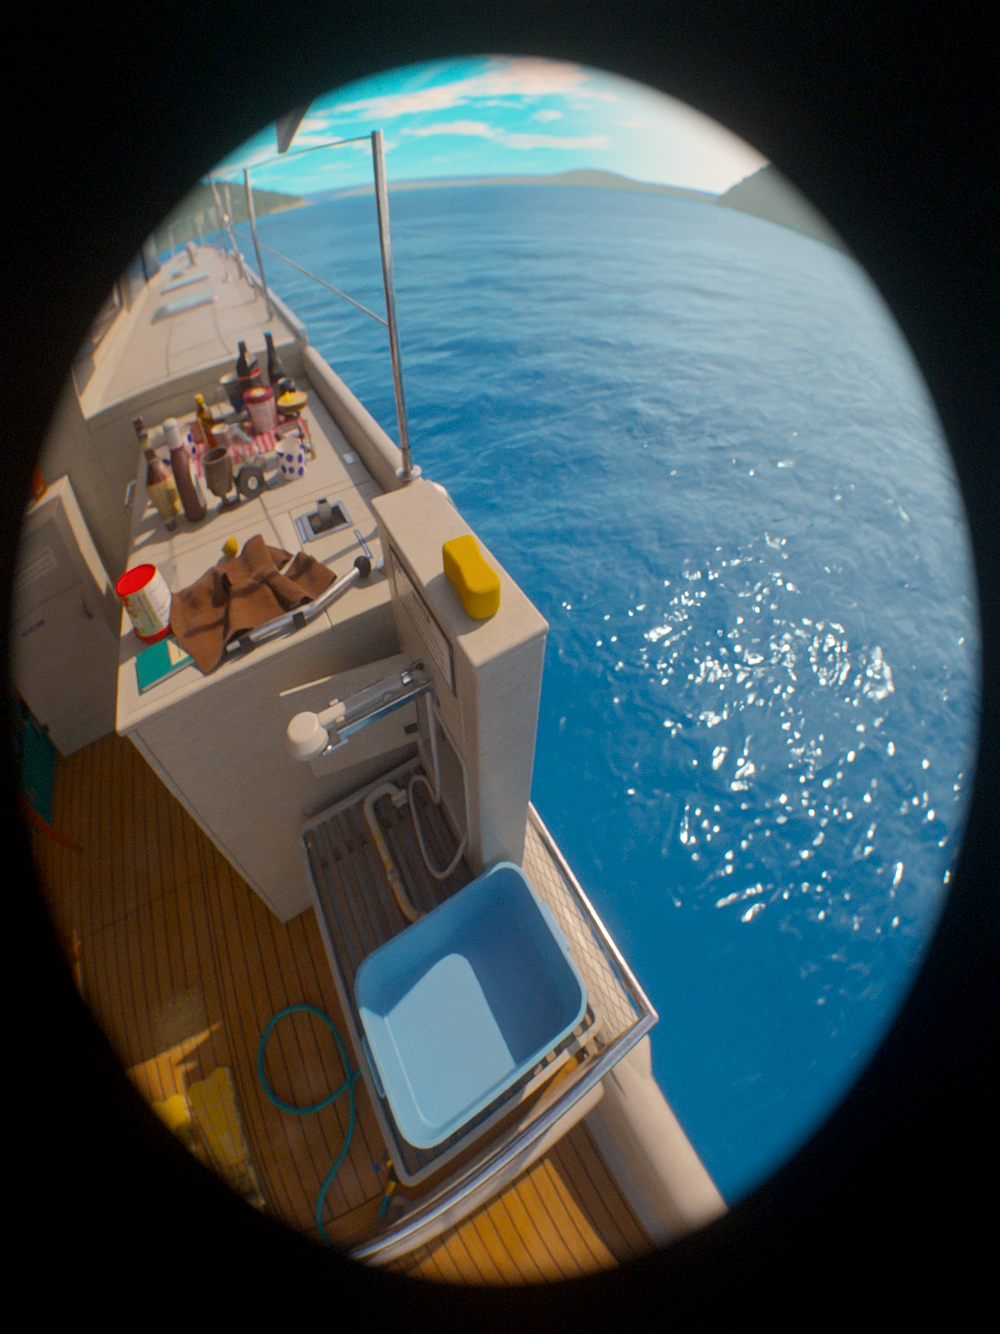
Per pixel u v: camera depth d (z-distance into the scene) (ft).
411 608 2.603
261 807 3.697
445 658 2.272
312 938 4.781
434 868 3.663
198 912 4.869
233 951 4.645
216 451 3.918
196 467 4.650
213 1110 3.675
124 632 3.096
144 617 2.881
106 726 6.257
